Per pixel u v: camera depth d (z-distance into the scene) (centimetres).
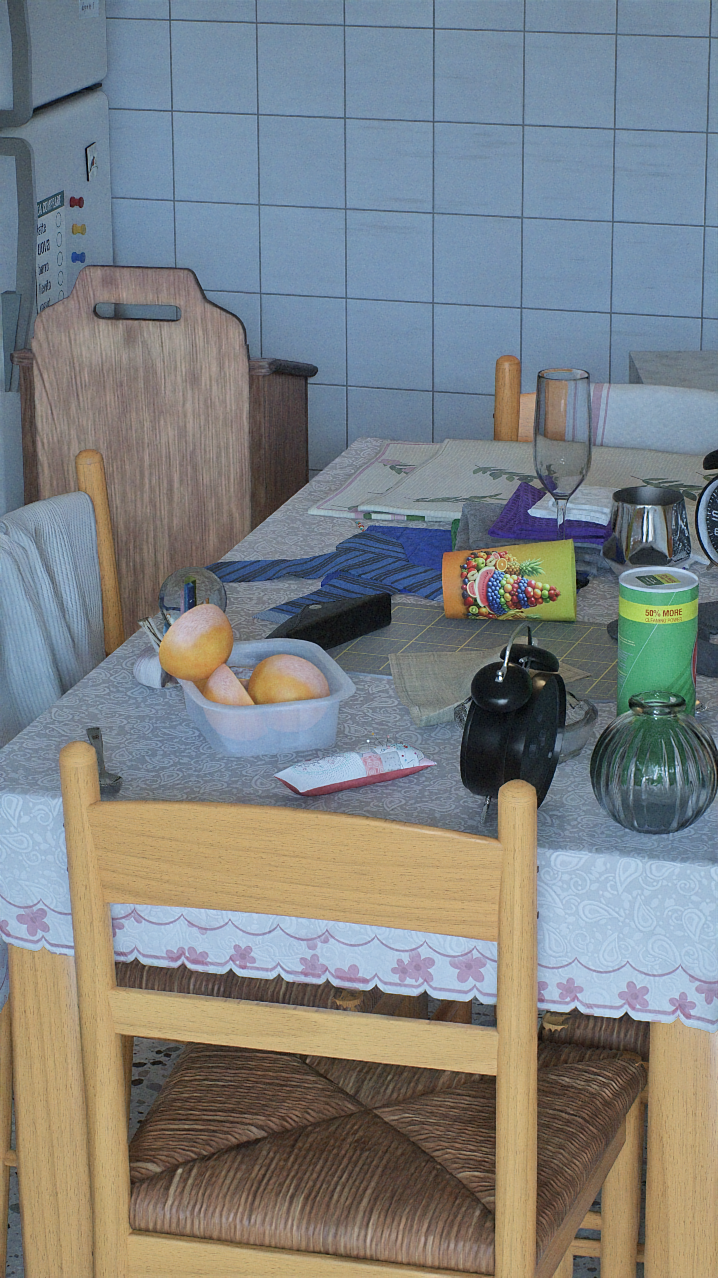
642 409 384.6
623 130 519.8
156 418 448.0
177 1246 273.7
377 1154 278.0
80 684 299.1
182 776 276.5
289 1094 289.2
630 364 429.7
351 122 532.1
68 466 452.7
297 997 313.8
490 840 251.0
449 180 530.4
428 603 322.8
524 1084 258.7
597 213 525.0
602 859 258.6
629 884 258.3
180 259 547.8
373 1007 316.4
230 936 270.2
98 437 450.5
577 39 517.4
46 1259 288.8
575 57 518.3
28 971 280.1
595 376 533.4
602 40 516.3
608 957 261.1
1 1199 334.7
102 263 537.8
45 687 327.0
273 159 537.8
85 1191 285.6
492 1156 277.9
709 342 526.3
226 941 270.5
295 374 460.9
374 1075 292.8
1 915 276.9
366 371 544.5
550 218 527.7
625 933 259.8
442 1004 350.4
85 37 521.9
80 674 334.8
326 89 531.6
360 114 531.3
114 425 449.5
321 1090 290.3
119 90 541.8
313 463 552.2
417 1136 282.1
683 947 259.5
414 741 284.5
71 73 517.3
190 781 275.3
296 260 542.0
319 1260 270.6
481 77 523.6
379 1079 292.0
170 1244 273.8
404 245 535.9
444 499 355.8
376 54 527.4
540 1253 268.2
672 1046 264.9
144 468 450.6
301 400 469.5
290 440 463.4
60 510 339.9
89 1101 270.3
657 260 524.6
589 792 272.3
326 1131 282.8
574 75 519.3
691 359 426.4
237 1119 284.8
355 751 273.7
